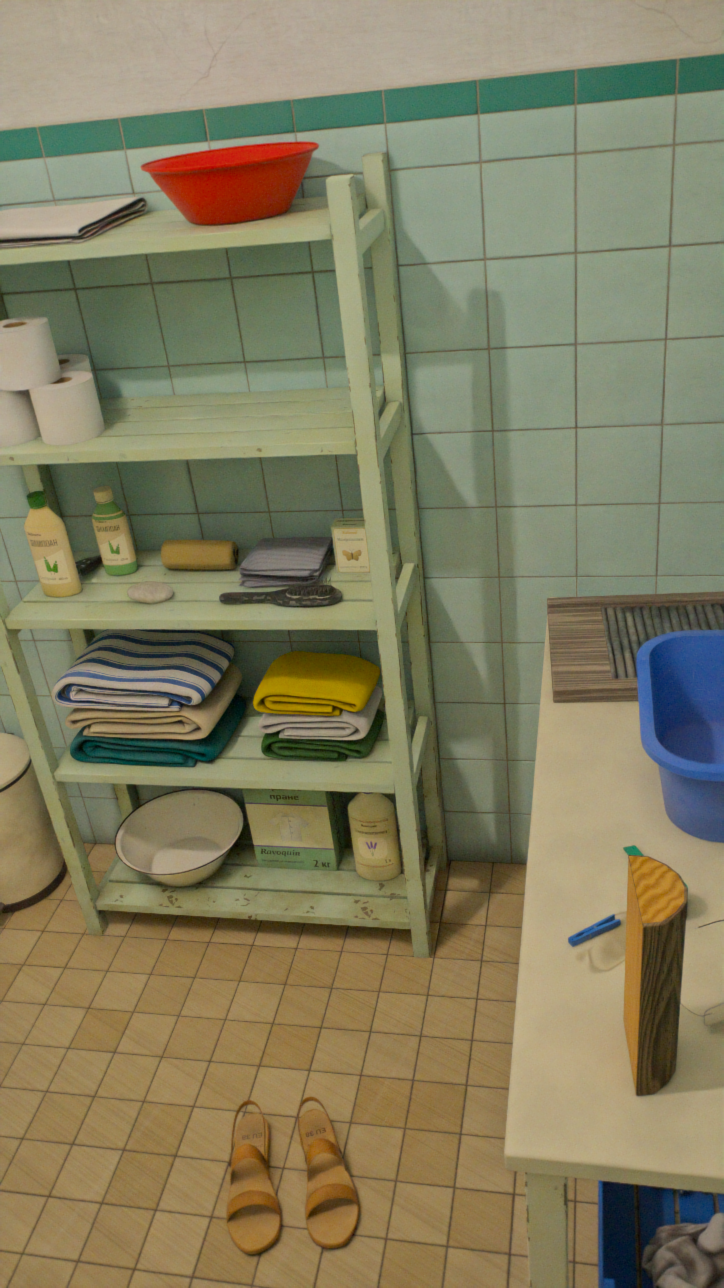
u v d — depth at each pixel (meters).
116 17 1.714
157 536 2.206
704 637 1.605
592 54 1.621
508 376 1.897
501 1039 2.073
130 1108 2.024
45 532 1.992
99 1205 1.860
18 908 2.528
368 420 1.662
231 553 2.063
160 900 2.369
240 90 1.737
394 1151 1.891
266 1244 1.749
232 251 1.870
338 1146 1.855
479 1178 1.830
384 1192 1.826
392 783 2.049
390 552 1.797
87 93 1.783
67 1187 1.895
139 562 2.171
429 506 2.057
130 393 2.048
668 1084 1.119
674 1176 1.039
